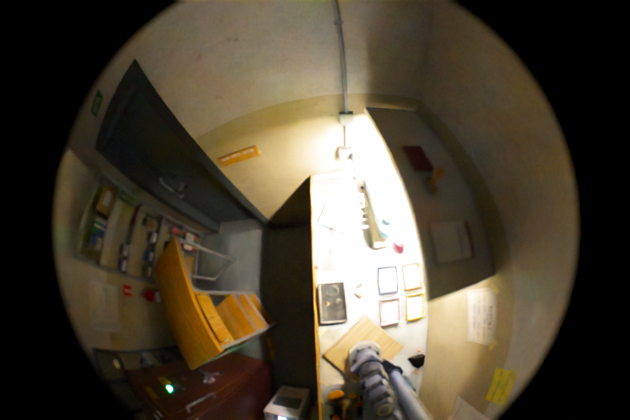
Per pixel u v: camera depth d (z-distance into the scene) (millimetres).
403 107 531
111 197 517
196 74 286
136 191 836
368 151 849
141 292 950
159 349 809
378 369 353
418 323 590
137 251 1025
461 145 327
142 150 604
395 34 189
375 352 531
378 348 540
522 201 123
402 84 414
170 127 477
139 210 920
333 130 714
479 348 186
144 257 1003
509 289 152
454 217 314
